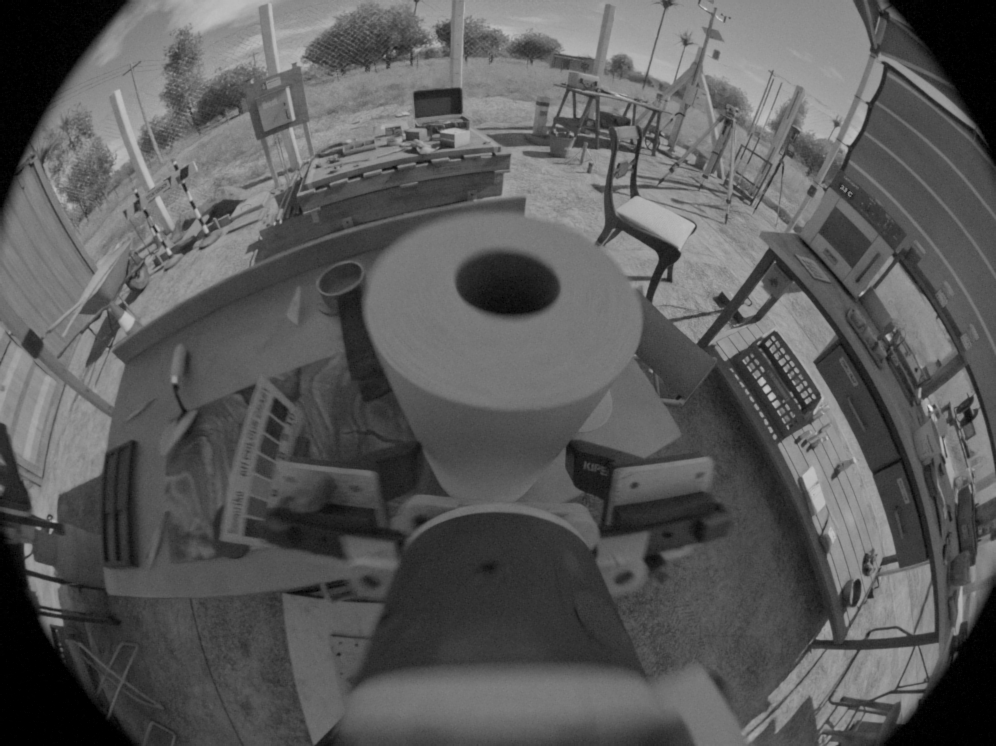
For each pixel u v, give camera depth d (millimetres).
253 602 658
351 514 88
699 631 734
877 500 949
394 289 109
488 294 149
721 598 801
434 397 90
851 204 498
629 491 97
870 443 486
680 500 95
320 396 326
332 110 4644
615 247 1876
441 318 103
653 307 949
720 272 1920
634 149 3357
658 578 87
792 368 1078
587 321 108
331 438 301
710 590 826
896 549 308
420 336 98
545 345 100
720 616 758
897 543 311
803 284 664
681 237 1241
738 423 1236
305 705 265
